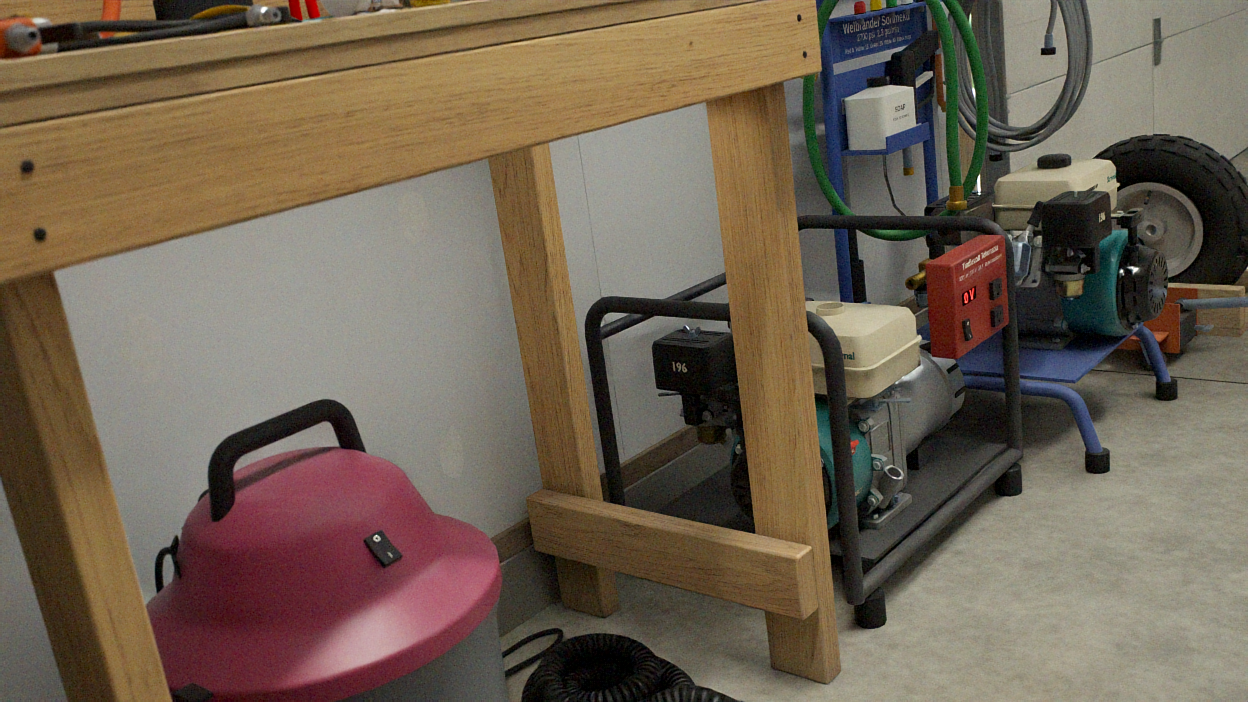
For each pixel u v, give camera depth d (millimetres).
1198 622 1589
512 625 1818
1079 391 2449
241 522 1058
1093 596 1687
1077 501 1976
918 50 2355
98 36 923
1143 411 2302
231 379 1440
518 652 1755
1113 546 1815
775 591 1522
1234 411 2243
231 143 810
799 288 1437
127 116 754
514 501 1823
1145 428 2223
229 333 1434
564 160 1847
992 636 1624
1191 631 1571
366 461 1140
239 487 1106
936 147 2788
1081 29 2389
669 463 2085
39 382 764
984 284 1894
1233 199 2586
